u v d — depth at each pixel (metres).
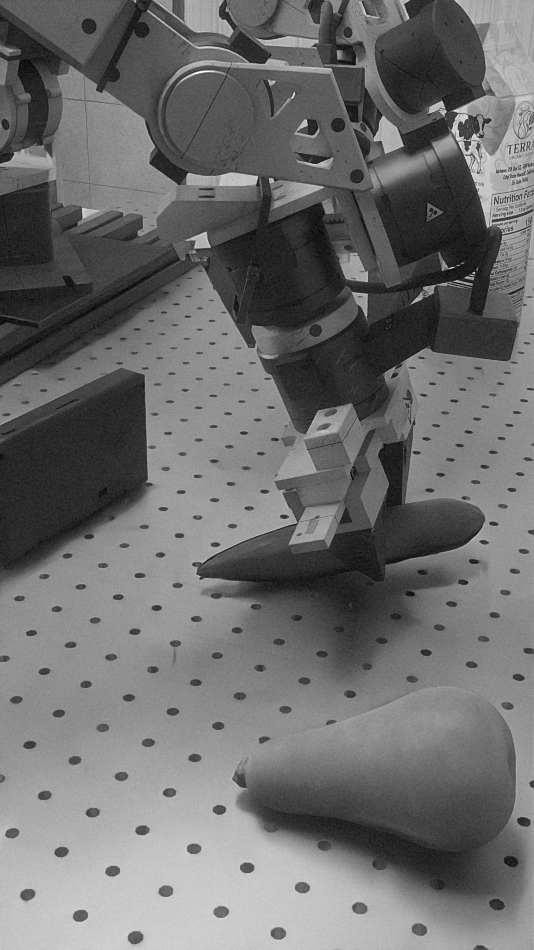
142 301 1.108
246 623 0.640
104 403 0.716
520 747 0.553
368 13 0.829
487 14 2.268
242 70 0.523
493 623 0.644
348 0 0.737
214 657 0.617
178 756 0.543
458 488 0.784
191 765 0.538
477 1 2.265
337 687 0.591
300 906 0.466
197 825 0.505
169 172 0.557
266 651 0.617
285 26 0.768
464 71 0.741
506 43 0.956
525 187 0.978
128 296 1.085
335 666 0.607
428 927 0.458
